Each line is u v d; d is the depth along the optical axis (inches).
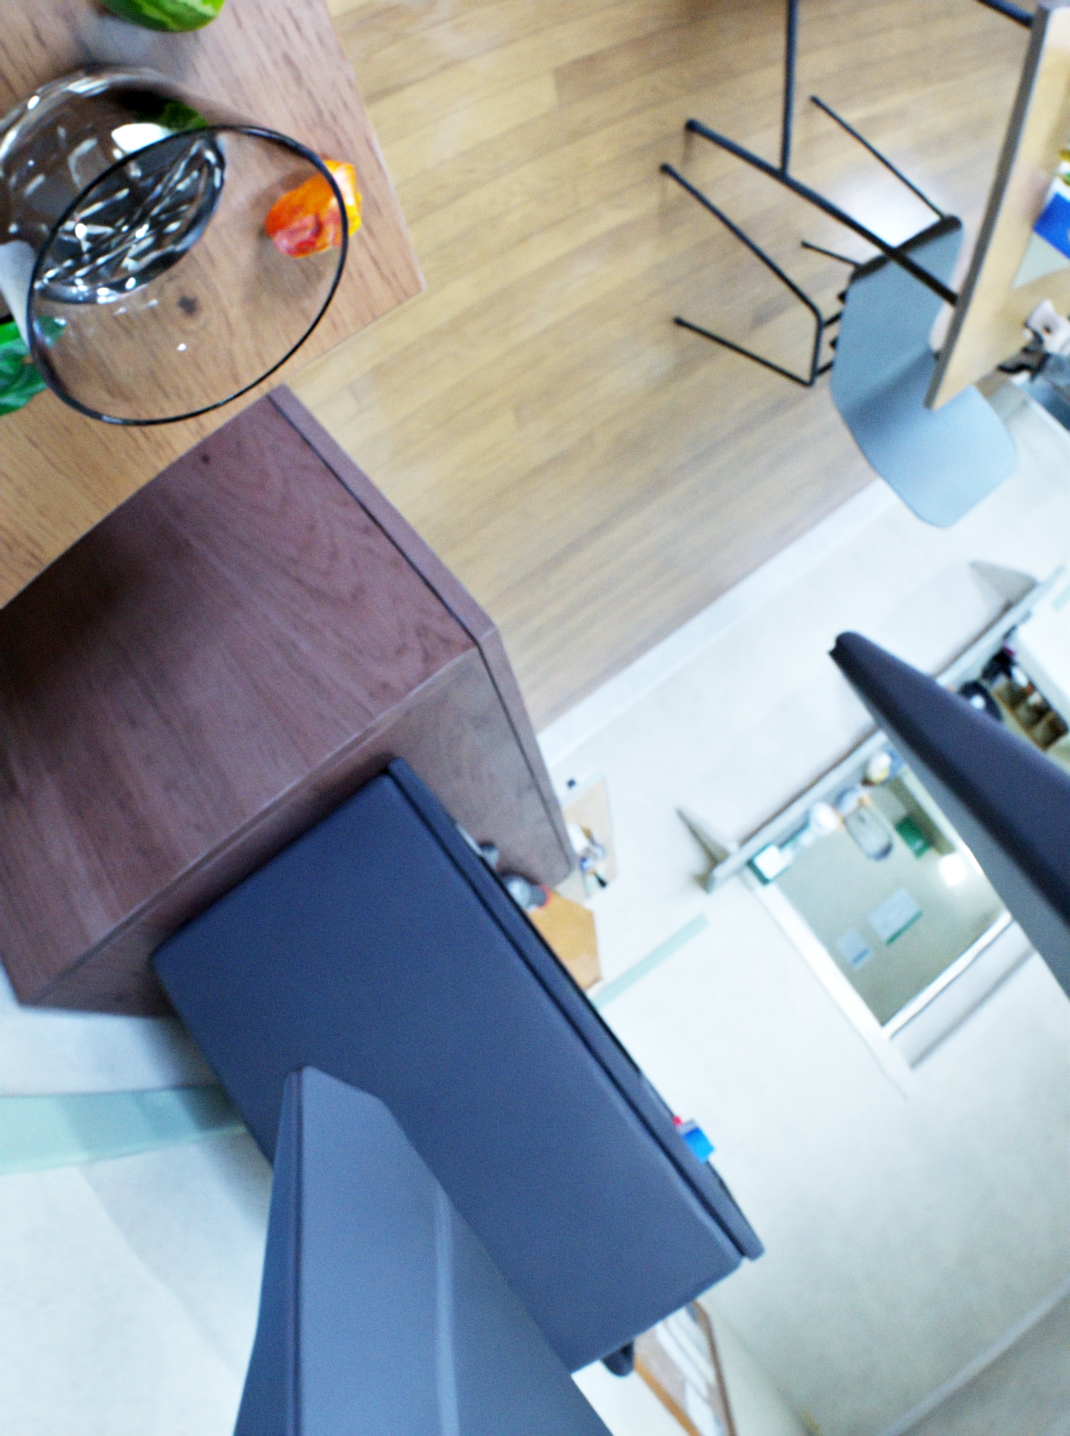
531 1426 2.99
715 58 45.99
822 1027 122.16
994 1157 111.35
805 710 134.14
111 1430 15.53
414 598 24.49
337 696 24.17
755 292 74.62
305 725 24.14
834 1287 111.51
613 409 79.11
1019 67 58.03
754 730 134.93
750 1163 119.20
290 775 23.85
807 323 84.49
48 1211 19.83
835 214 46.45
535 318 62.54
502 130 44.88
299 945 24.71
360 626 24.58
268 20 7.68
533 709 129.90
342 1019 23.97
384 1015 23.80
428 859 24.64
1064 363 113.37
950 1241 109.44
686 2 40.29
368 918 24.54
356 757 24.85
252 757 24.20
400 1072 23.34
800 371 92.83
